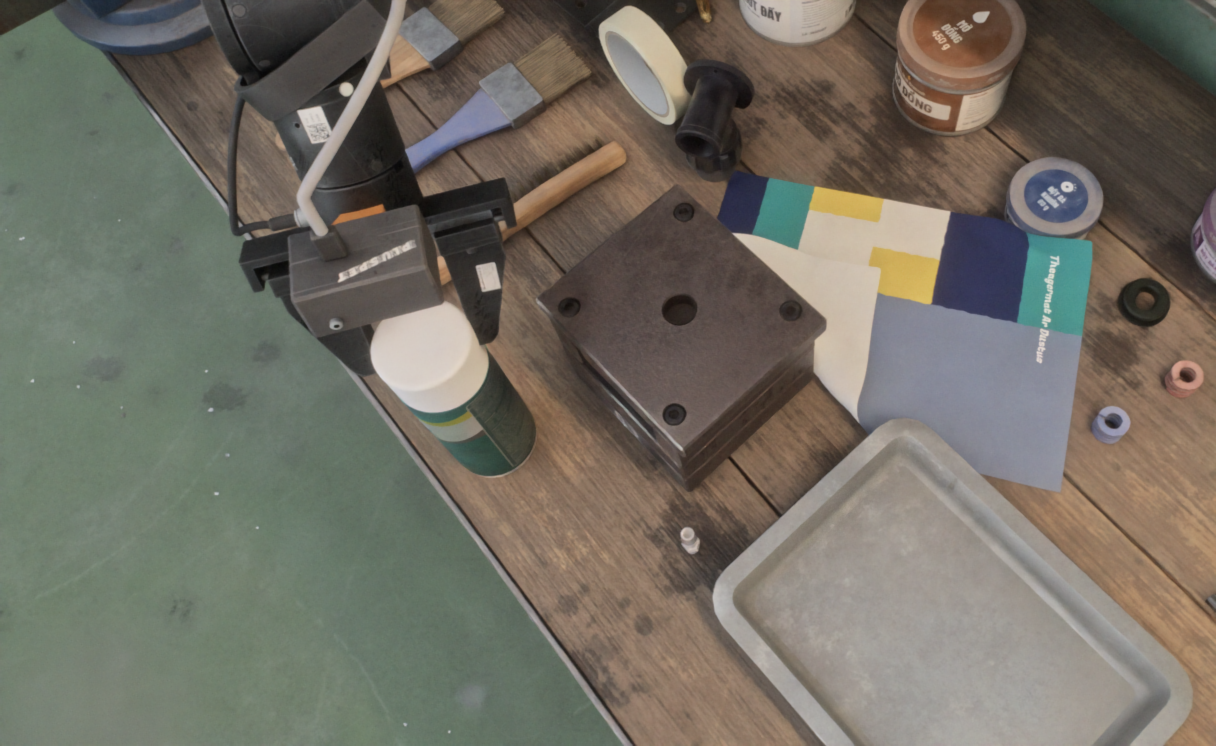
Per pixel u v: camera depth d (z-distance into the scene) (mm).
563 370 853
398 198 608
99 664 1622
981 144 919
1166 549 771
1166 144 908
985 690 736
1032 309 852
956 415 819
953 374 833
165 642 1629
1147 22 931
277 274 622
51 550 1698
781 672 721
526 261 896
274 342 1826
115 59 1010
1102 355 833
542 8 1006
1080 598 733
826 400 830
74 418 1788
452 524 1678
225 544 1686
